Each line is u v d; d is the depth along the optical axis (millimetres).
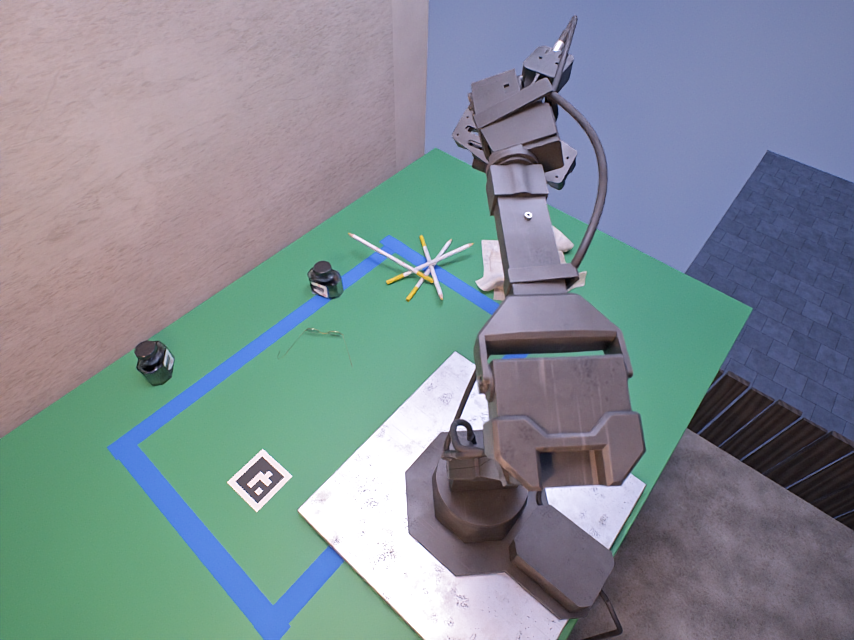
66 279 948
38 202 838
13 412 1005
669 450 777
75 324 1012
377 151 1492
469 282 988
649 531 1483
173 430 780
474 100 457
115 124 870
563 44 549
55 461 744
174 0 838
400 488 713
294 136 1207
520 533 627
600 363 320
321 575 657
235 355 869
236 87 1016
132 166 933
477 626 609
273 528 693
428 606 622
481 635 604
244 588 645
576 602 580
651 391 842
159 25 841
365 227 1081
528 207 395
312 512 690
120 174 923
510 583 640
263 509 708
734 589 1389
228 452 760
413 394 808
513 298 346
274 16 998
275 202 1274
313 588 647
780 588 1392
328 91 1216
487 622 612
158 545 675
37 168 810
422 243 1041
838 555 1449
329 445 770
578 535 627
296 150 1236
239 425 788
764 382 5197
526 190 398
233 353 872
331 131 1297
